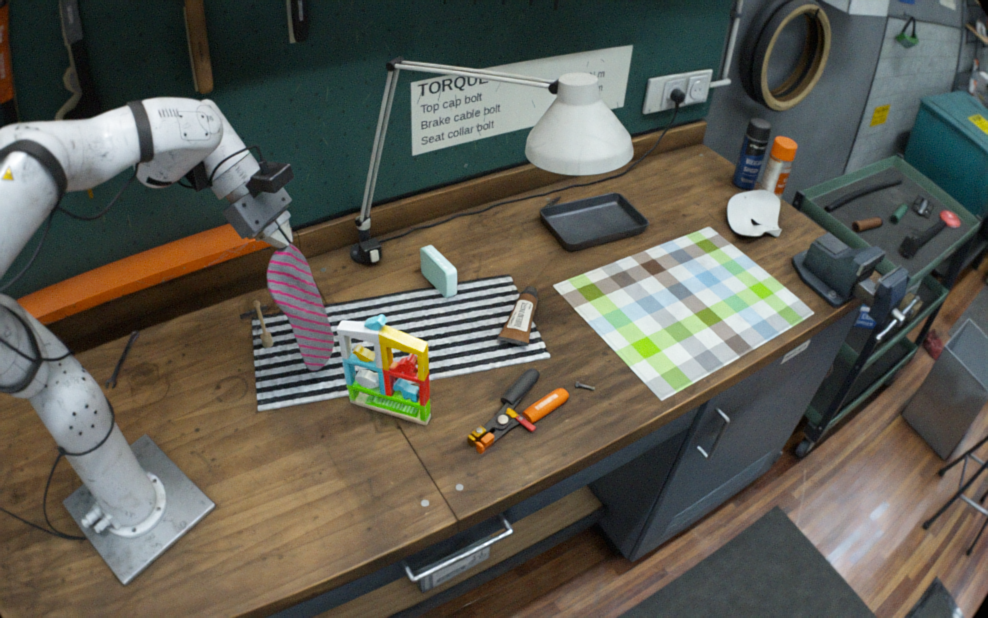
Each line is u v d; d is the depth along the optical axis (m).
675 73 1.649
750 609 1.712
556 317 1.302
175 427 1.050
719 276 1.423
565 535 1.732
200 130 0.748
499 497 0.999
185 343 1.196
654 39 1.535
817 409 2.073
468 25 1.256
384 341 0.980
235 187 0.868
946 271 2.609
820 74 1.871
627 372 1.203
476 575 1.618
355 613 1.523
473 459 1.049
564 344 1.249
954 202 1.921
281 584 0.864
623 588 1.779
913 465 2.092
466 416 1.113
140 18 0.903
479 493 1.002
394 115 1.300
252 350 1.195
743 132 2.017
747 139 1.614
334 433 1.070
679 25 1.548
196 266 1.149
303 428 1.073
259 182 0.843
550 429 1.101
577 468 1.075
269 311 1.273
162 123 0.698
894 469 2.083
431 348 1.218
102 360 1.146
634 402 1.151
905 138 2.810
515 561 1.661
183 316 1.249
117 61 0.925
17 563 0.793
